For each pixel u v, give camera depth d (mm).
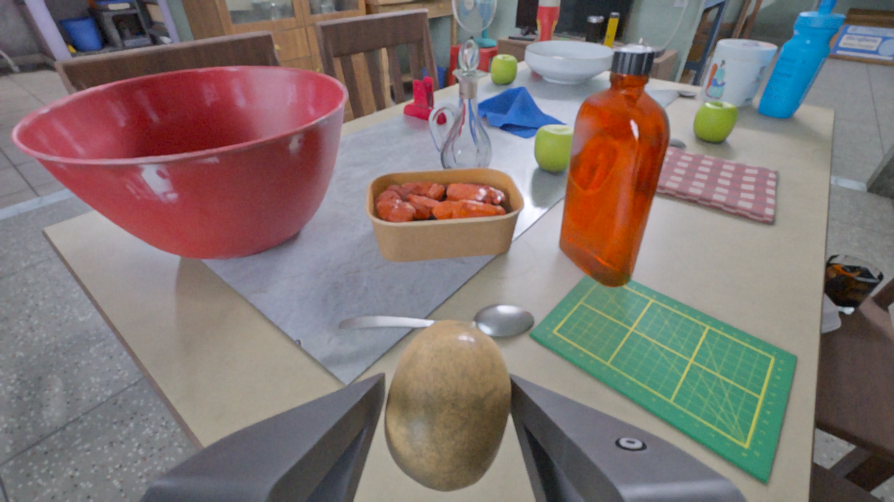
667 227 494
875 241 1746
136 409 1092
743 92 855
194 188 317
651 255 449
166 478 64
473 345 116
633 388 310
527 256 446
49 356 1230
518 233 478
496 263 436
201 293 395
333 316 369
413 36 1179
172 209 327
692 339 349
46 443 1016
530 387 119
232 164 317
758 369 325
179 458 989
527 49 995
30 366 1200
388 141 700
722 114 677
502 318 353
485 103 834
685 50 2321
